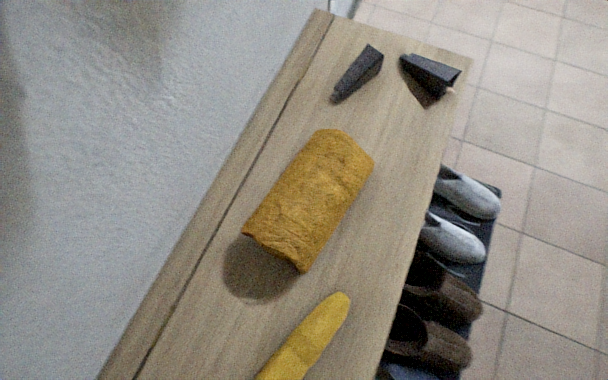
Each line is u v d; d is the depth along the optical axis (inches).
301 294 18.28
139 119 12.53
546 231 37.48
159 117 13.60
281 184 17.34
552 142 41.89
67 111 9.58
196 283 18.50
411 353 26.06
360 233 19.60
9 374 11.34
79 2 8.69
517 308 34.36
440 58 24.70
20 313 10.78
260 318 17.81
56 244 11.09
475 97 44.58
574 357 32.62
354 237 19.50
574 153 41.29
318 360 17.04
